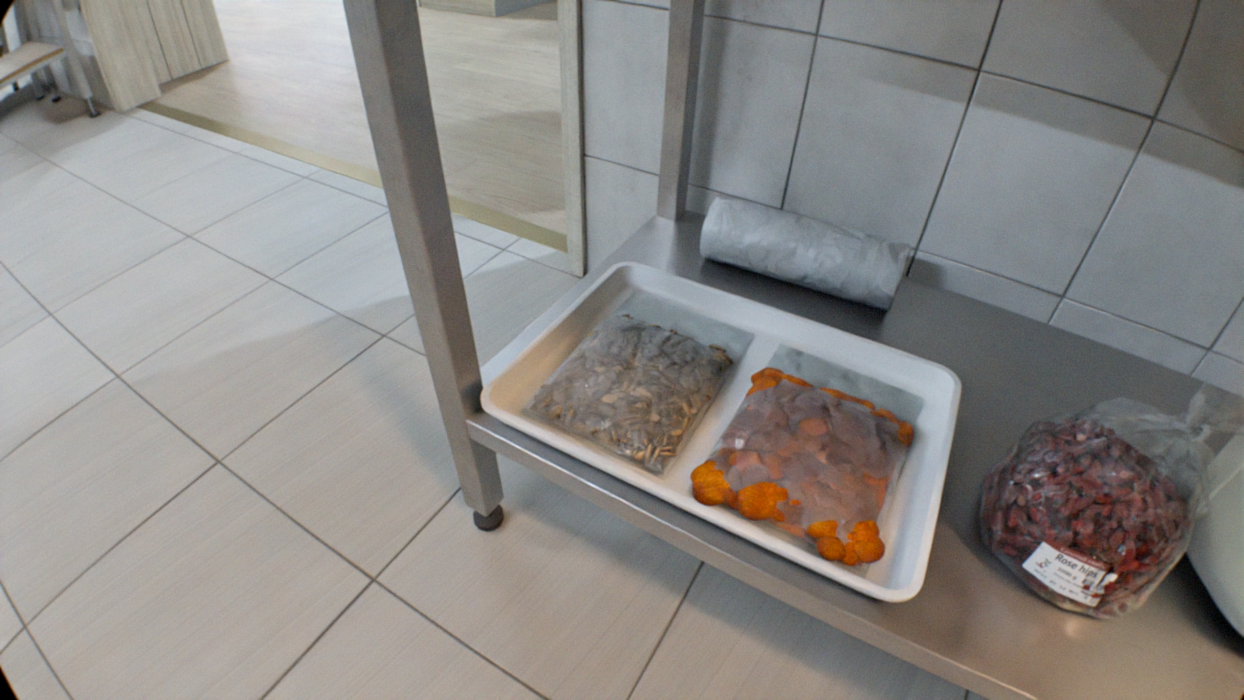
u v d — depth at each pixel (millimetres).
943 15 658
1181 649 439
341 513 781
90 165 1598
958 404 658
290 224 1333
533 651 658
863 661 656
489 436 616
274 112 1870
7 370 950
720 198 815
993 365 709
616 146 998
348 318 1089
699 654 661
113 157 1634
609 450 595
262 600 683
